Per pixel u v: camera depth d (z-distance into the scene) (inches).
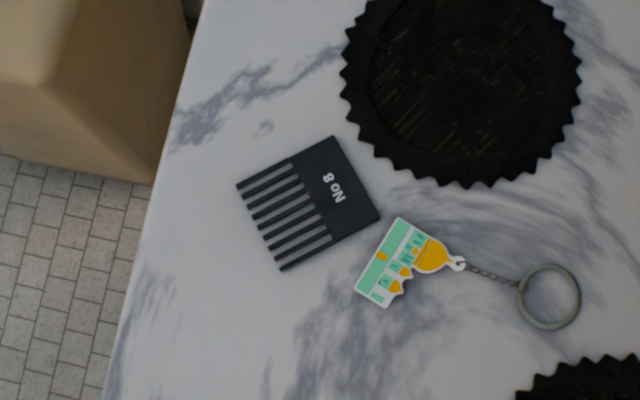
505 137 13.66
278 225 13.48
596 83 13.95
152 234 13.50
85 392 44.33
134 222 46.77
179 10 43.13
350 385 12.77
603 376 12.54
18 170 47.83
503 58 14.04
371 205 13.32
